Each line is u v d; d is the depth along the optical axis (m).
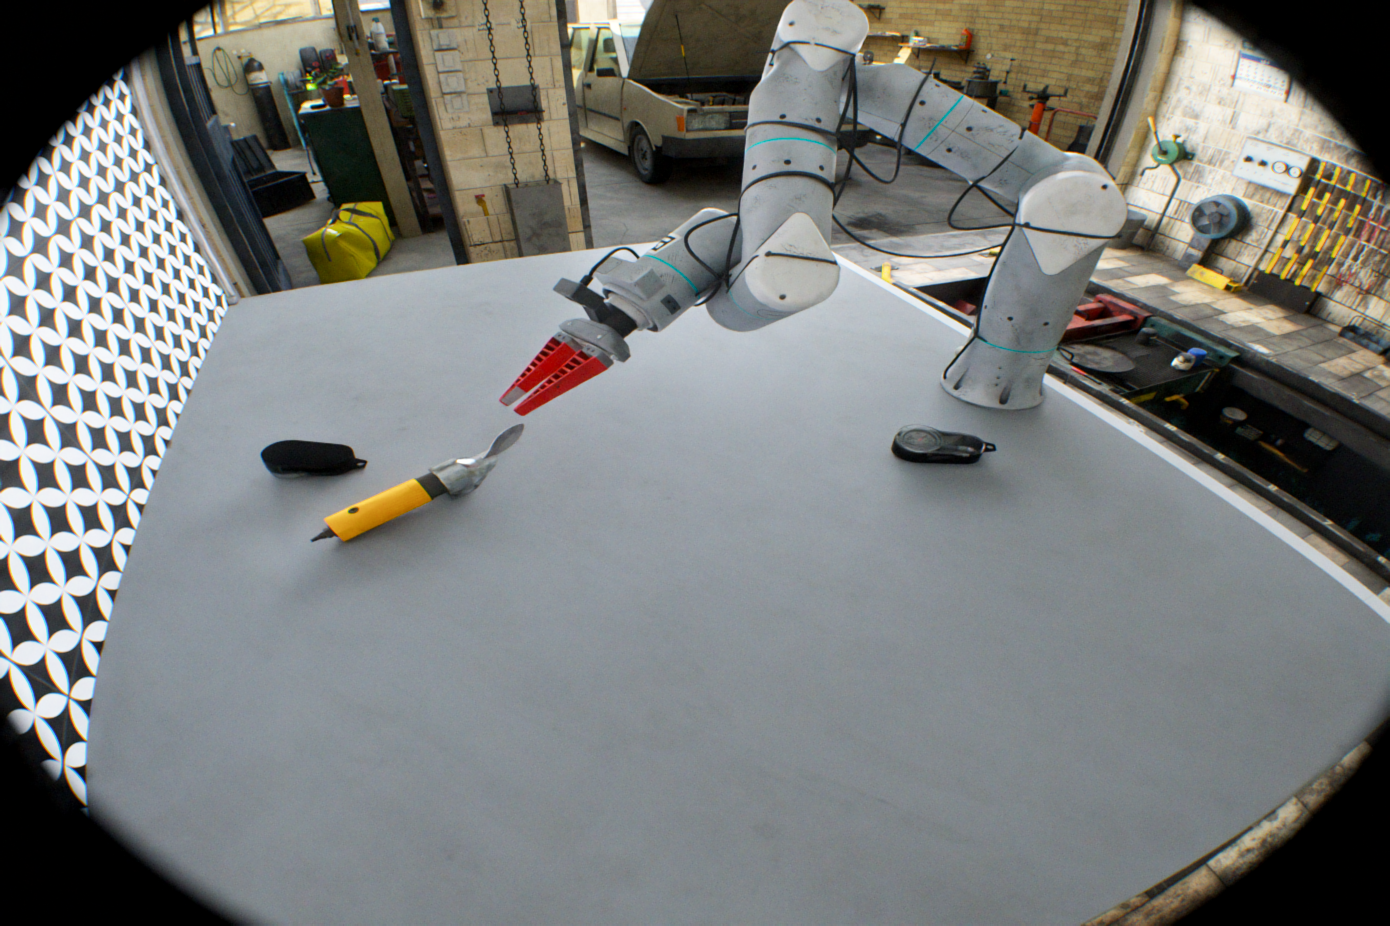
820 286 0.693
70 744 0.482
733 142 4.257
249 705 0.558
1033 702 0.568
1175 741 0.527
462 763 0.522
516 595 0.676
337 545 0.734
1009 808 0.487
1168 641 0.619
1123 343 2.909
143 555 0.713
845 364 1.083
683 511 0.784
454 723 0.554
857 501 0.799
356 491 0.813
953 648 0.621
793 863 0.456
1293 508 1.807
